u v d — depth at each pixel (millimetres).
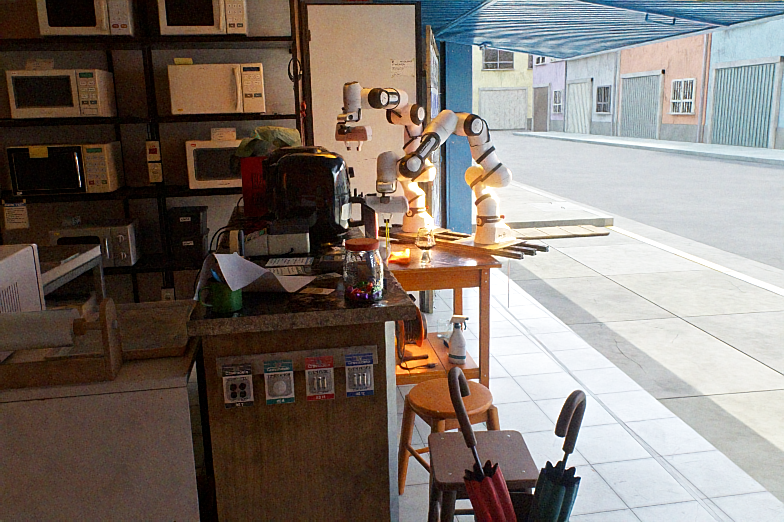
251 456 1716
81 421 1610
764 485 2596
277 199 2505
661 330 4390
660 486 2608
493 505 1610
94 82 3819
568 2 4118
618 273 5890
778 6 3524
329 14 4364
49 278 3040
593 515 2435
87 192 3945
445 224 7093
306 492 1763
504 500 1624
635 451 2875
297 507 1768
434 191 5483
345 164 2545
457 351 3314
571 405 1443
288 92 4463
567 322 4601
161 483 1678
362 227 4704
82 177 3918
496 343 4229
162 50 4281
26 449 1603
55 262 3157
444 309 4971
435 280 3149
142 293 4589
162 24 3828
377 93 3177
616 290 5357
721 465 2746
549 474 1650
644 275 5799
